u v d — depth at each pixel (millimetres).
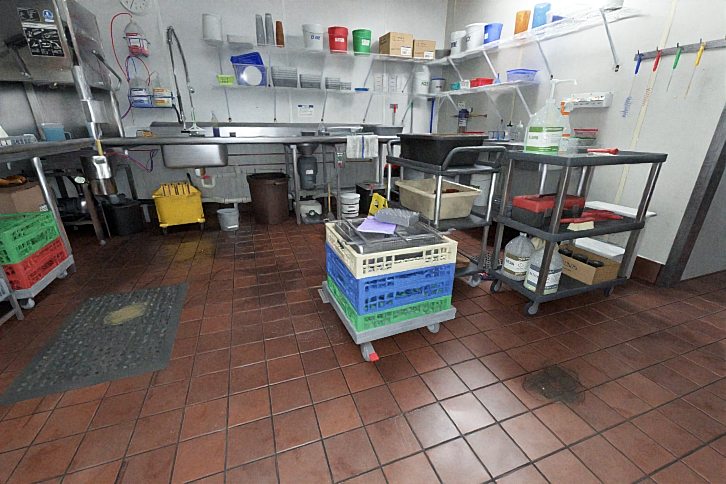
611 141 2420
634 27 2200
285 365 1462
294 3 3473
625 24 2248
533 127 1703
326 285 1807
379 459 1054
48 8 2281
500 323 1784
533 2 2900
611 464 1044
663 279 2202
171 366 1451
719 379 1403
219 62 3242
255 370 1431
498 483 986
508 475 1009
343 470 1020
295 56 3644
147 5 3042
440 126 4471
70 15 2388
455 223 1941
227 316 1830
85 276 2292
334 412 1225
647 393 1324
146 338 1638
